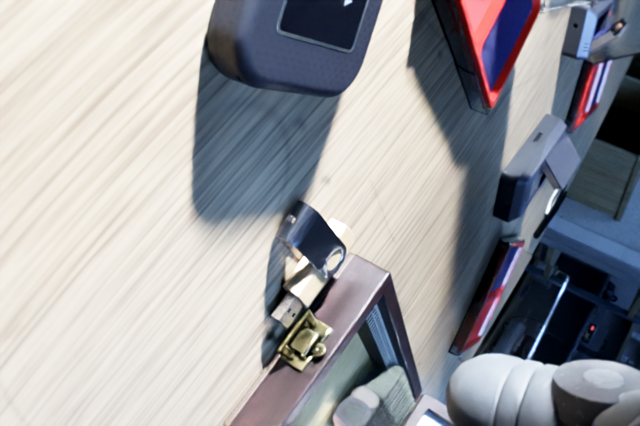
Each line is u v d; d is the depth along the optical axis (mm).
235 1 149
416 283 414
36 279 144
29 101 123
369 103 250
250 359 259
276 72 166
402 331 346
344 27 184
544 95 507
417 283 416
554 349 5286
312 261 243
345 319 277
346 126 242
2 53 112
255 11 149
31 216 136
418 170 328
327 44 180
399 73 261
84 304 162
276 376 269
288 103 203
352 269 290
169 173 170
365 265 290
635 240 2149
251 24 150
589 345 4815
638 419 51
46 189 136
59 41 123
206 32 158
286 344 260
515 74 408
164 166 167
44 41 119
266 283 242
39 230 139
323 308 282
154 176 165
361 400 365
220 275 213
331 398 360
